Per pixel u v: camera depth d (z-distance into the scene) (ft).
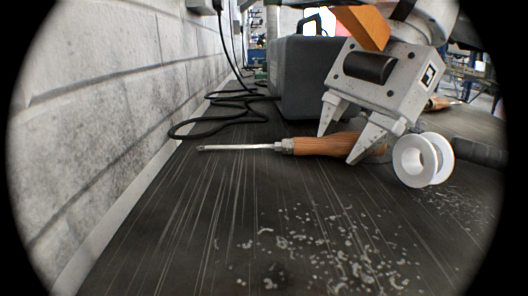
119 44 0.663
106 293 0.357
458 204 0.558
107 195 0.615
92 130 0.556
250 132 1.085
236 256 0.443
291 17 36.926
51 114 0.418
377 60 0.627
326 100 0.862
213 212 0.564
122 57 0.686
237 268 0.417
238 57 5.650
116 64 0.655
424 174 0.583
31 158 0.367
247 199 0.610
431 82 0.586
